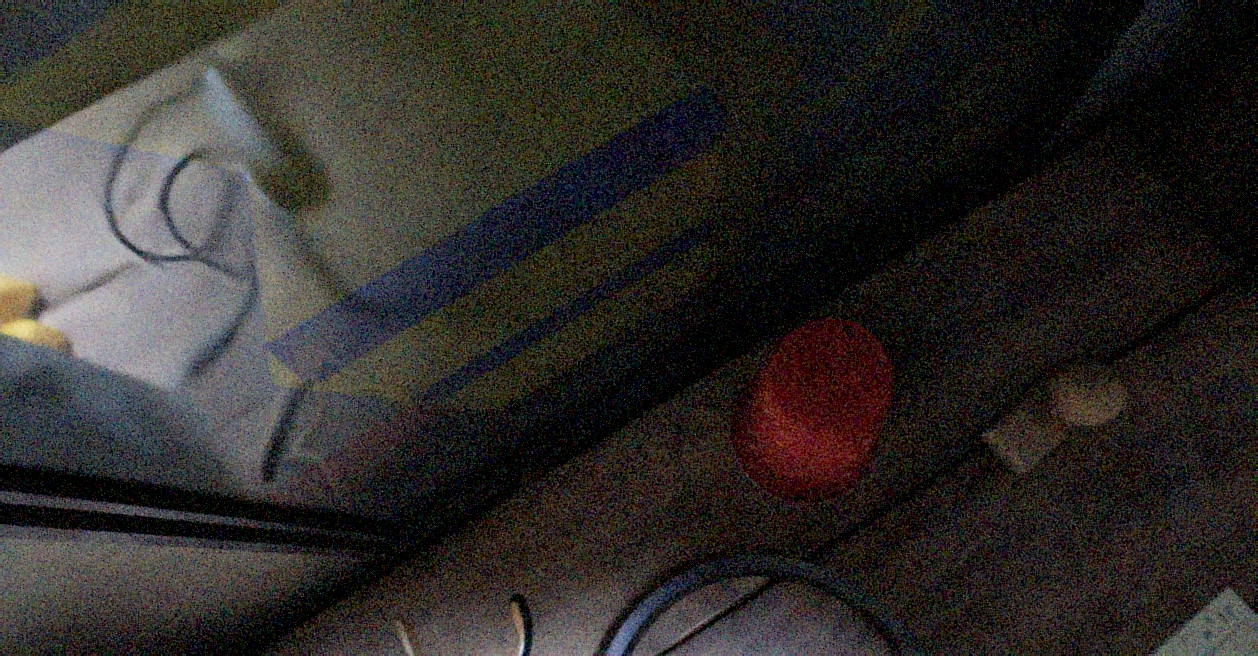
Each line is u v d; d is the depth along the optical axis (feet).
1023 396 1.264
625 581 1.273
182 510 0.738
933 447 1.298
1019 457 1.228
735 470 1.314
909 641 1.105
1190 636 1.173
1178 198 1.399
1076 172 1.431
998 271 1.384
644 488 1.317
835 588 1.154
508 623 1.267
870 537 1.262
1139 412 1.288
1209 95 1.257
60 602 0.848
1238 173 1.264
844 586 1.151
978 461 1.285
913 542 1.254
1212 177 1.307
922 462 1.292
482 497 1.226
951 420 1.310
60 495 0.606
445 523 1.226
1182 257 1.364
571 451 1.497
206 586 1.045
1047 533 1.242
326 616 1.295
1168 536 1.226
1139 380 1.304
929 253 1.406
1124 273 1.364
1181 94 1.463
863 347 0.990
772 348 1.375
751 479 1.297
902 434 1.309
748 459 1.274
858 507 1.279
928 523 1.262
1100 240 1.386
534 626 1.263
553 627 1.260
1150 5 1.156
